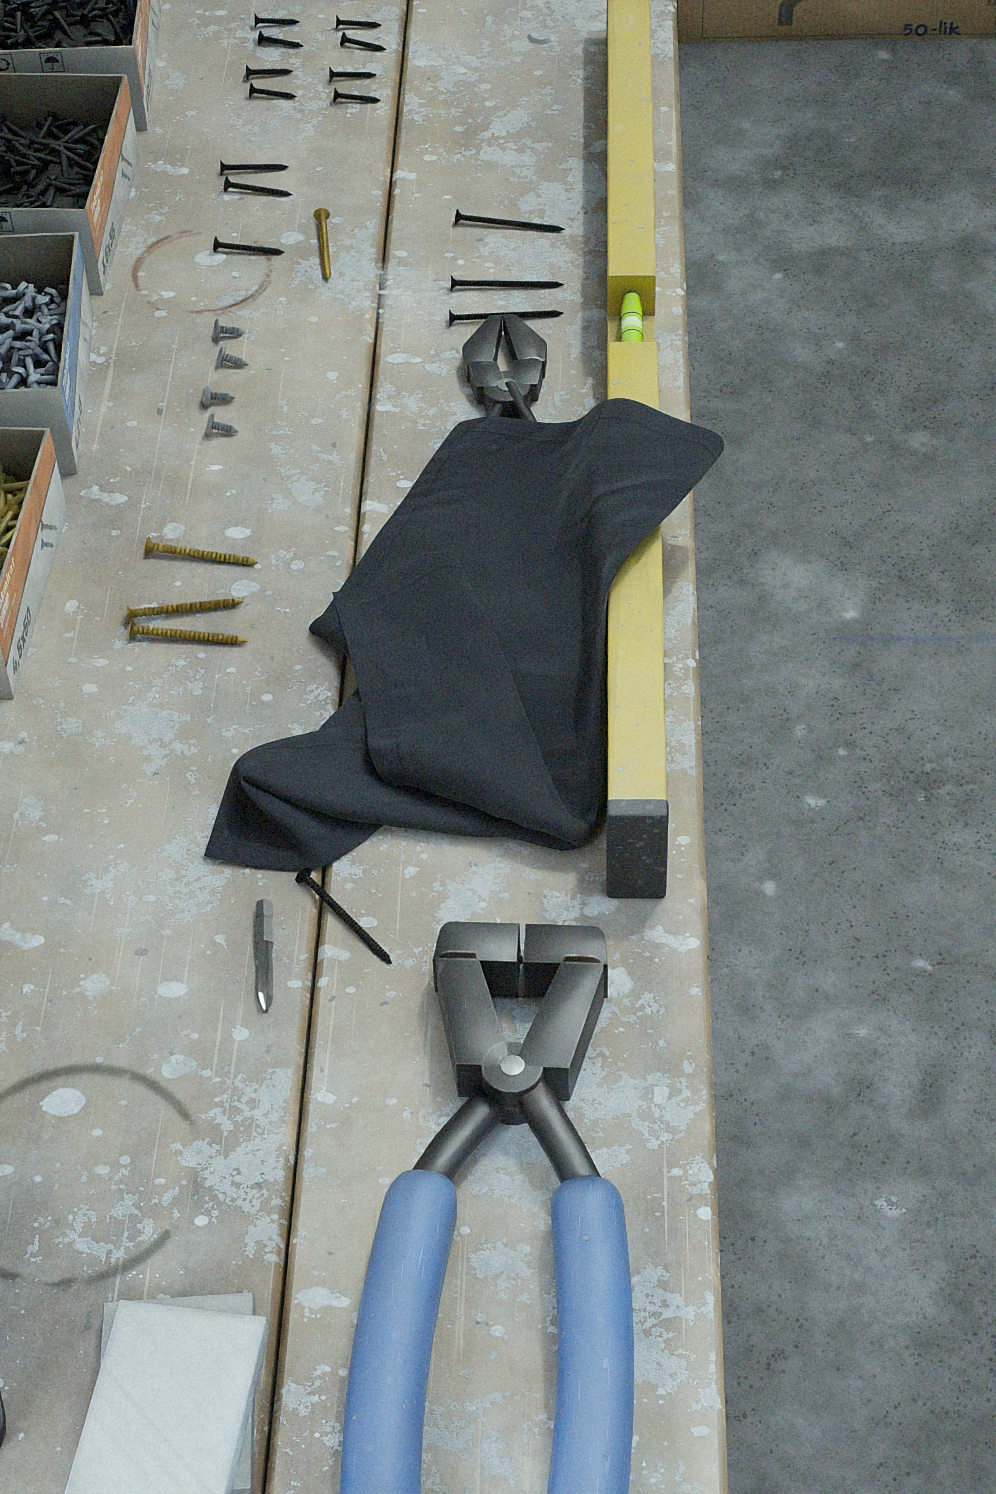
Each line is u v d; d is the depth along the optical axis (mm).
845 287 2531
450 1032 895
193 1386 811
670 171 1282
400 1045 922
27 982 946
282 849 984
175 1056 922
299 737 1013
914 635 2199
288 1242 880
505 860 979
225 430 1151
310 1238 868
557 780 1002
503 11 1386
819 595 2236
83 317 1181
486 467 1112
